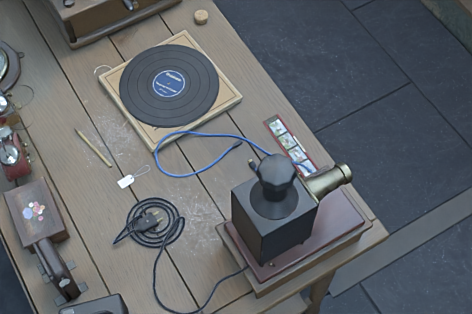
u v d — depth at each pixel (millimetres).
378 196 2369
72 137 1613
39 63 1723
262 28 2746
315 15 2777
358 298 2190
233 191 1215
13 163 1446
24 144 1490
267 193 1157
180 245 1475
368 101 2565
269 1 2817
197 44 1720
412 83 2609
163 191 1540
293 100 2572
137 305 1410
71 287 1359
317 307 2062
